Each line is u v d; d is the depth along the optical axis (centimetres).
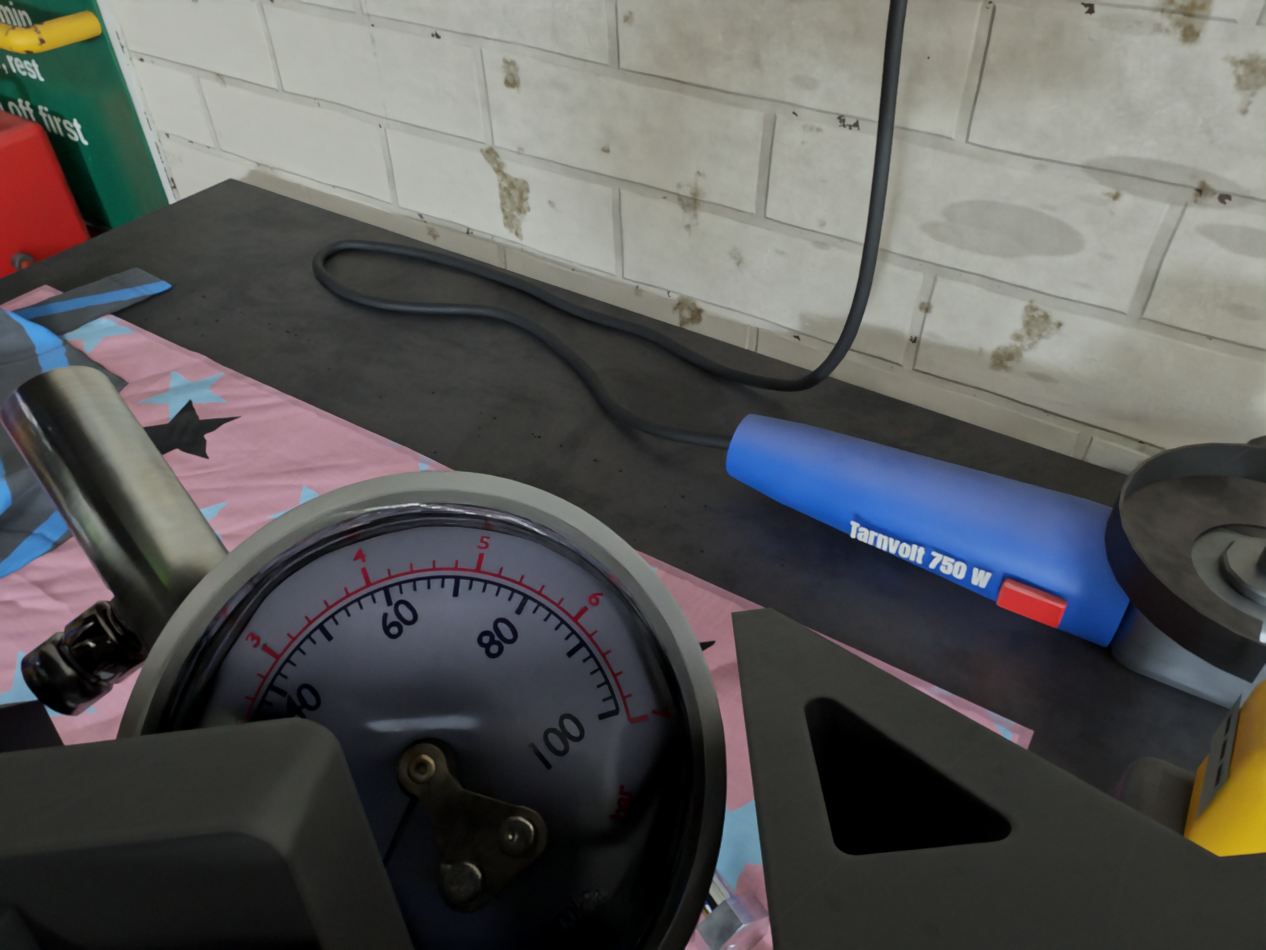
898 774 7.4
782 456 48.1
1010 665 43.2
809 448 47.7
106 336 64.3
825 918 5.8
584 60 60.8
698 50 56.1
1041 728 40.7
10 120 94.7
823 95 53.5
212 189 82.3
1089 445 56.8
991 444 55.2
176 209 79.3
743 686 8.3
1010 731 40.4
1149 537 40.9
